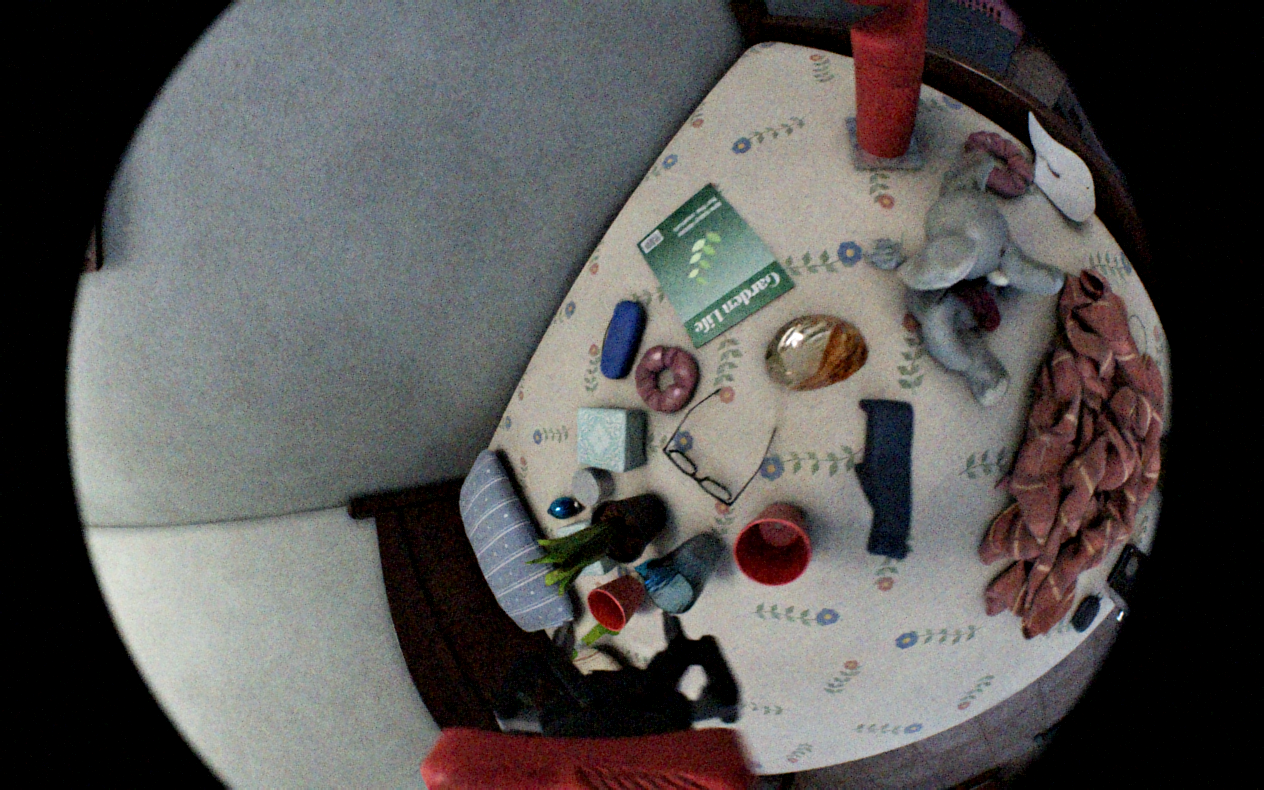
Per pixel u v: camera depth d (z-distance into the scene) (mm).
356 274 395
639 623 566
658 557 535
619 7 248
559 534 618
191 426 223
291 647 330
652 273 534
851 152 282
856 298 319
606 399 612
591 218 643
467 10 166
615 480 601
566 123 422
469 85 277
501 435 893
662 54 363
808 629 347
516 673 125
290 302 324
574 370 672
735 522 441
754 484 422
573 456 681
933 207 145
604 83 381
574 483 601
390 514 837
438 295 553
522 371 921
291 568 490
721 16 301
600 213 645
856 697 261
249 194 159
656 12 273
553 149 455
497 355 802
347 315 433
